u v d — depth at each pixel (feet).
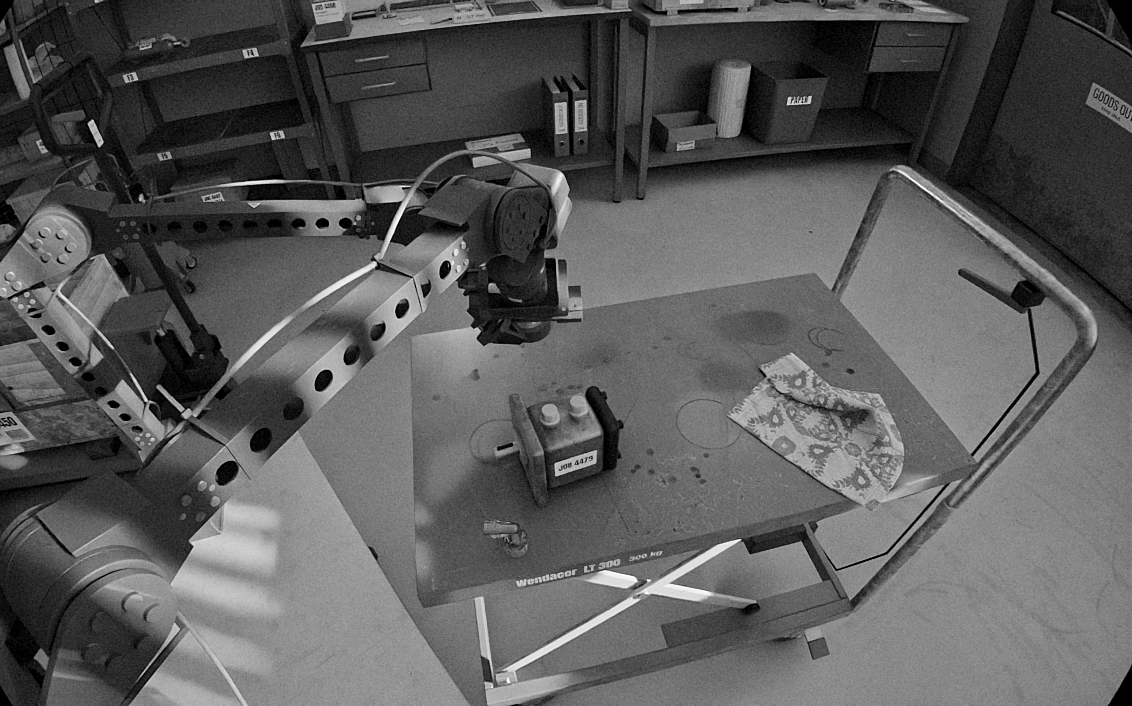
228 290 8.101
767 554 4.889
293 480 3.098
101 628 0.736
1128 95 6.298
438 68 9.202
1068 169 7.728
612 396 2.993
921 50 8.606
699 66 10.068
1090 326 2.123
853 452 2.660
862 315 7.196
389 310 1.295
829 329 3.323
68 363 2.033
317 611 2.551
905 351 6.681
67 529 0.789
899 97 10.576
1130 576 4.345
